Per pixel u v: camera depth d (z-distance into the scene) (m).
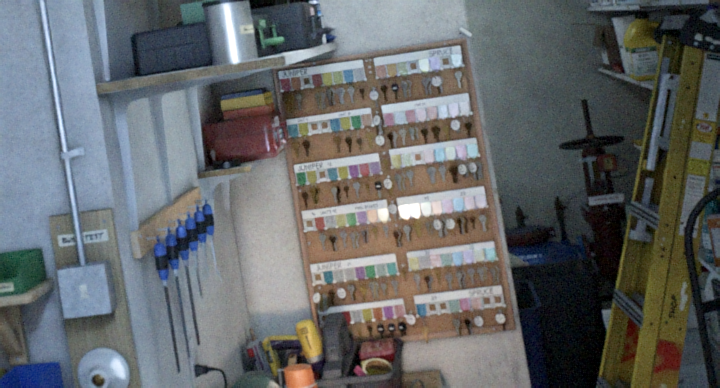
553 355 5.497
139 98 2.943
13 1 2.881
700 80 4.184
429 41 4.095
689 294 4.135
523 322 4.988
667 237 4.156
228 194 4.102
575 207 7.387
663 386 4.120
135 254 2.912
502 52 7.475
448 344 4.073
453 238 4.065
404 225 4.095
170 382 3.053
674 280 4.143
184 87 2.923
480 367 4.053
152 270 3.063
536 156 7.432
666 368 4.124
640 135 7.322
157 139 3.332
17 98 2.877
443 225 4.055
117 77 3.044
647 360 4.133
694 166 4.164
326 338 3.737
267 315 4.186
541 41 7.433
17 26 2.878
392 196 4.103
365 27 4.134
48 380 2.759
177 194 3.464
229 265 4.015
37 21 2.869
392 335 4.093
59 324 2.852
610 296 5.838
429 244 4.079
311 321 3.936
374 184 4.115
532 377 4.987
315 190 4.134
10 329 2.805
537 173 7.430
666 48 4.524
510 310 4.022
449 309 4.057
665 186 4.169
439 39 4.089
